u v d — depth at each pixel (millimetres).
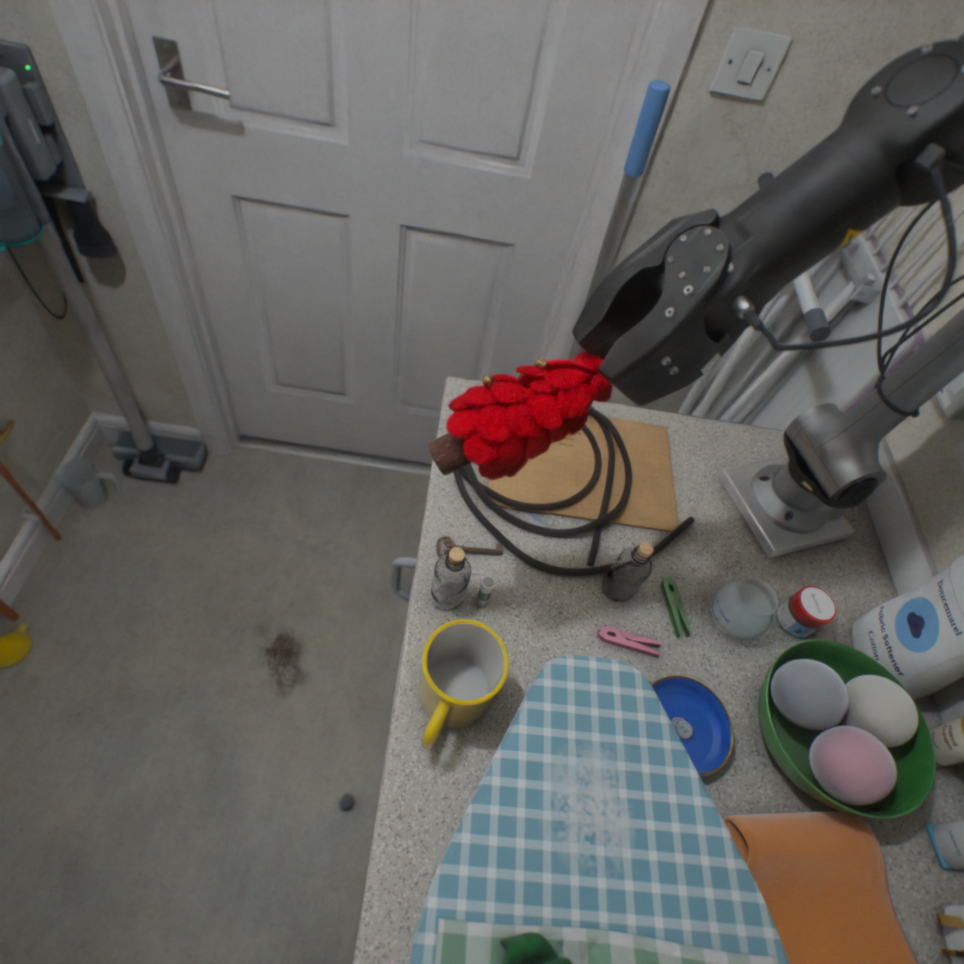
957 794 666
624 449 859
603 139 1076
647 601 745
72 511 1671
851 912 576
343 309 1478
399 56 1027
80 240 1230
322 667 1532
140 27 1026
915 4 871
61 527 1641
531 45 1002
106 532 1651
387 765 602
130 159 1127
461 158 1162
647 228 1167
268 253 1359
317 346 1570
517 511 792
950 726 642
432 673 652
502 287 1386
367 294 1424
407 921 534
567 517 798
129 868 1251
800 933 561
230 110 1129
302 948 1218
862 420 700
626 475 836
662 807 532
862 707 621
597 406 919
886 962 558
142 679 1455
